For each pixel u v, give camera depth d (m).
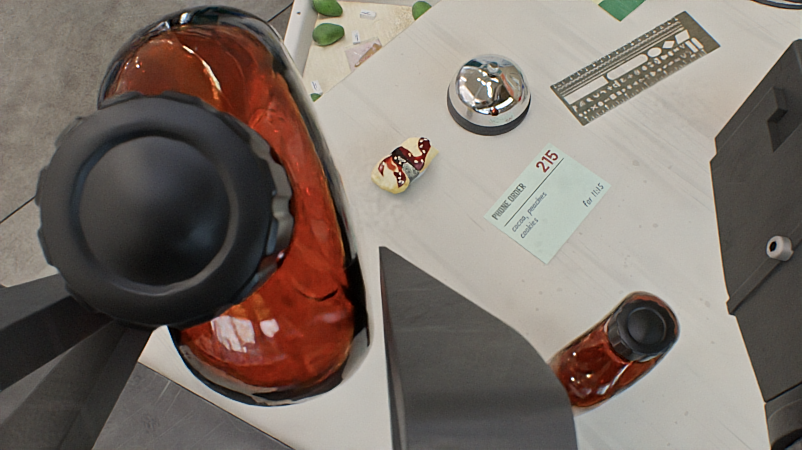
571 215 0.588
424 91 0.648
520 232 0.583
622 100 0.634
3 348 0.093
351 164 0.619
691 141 0.614
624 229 0.582
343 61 1.667
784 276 0.159
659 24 0.668
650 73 0.646
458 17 0.682
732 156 0.200
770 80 0.195
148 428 0.505
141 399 0.514
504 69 0.595
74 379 0.118
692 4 0.677
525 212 0.591
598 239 0.579
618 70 0.648
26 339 0.098
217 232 0.081
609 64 0.651
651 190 0.596
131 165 0.079
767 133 0.183
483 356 0.082
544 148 0.616
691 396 0.524
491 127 0.613
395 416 0.112
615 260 0.571
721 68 0.645
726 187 0.199
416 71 0.657
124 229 0.079
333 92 0.651
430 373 0.078
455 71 0.655
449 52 0.665
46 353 0.103
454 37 0.672
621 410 0.522
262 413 0.532
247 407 0.534
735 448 0.508
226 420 0.505
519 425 0.070
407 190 0.606
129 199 0.079
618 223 0.585
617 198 0.594
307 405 0.533
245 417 0.531
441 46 0.668
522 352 0.083
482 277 0.570
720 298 0.554
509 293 0.563
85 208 0.080
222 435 0.501
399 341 0.088
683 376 0.530
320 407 0.532
